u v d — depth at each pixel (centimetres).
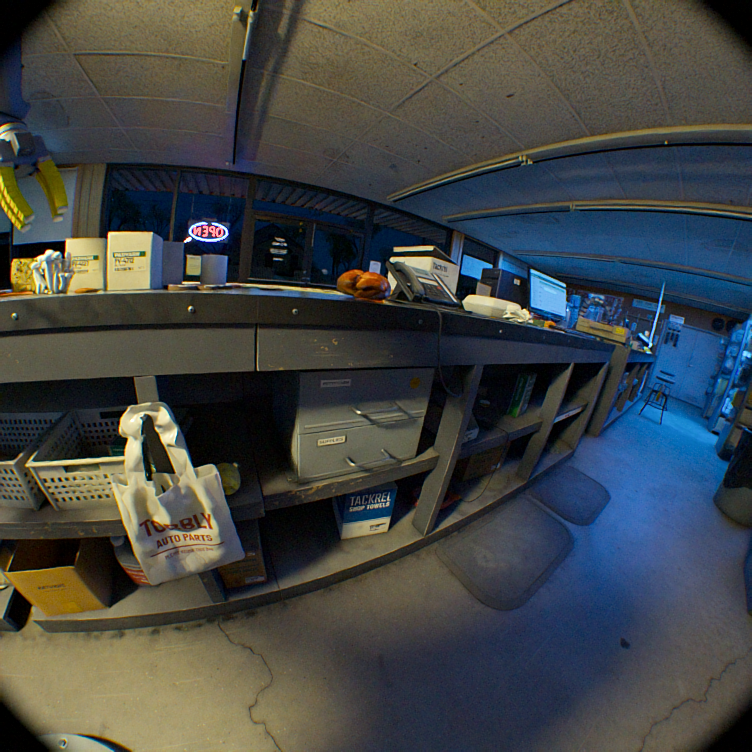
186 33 67.3
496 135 169.9
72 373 28.7
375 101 152.3
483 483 139.1
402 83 128.1
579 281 699.7
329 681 49.9
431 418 107.0
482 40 79.1
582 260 473.5
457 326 66.3
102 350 30.8
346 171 297.6
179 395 97.3
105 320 29.4
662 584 72.2
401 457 83.7
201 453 70.7
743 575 57.4
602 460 188.1
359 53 102.1
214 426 85.8
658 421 306.5
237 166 278.1
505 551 102.6
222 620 60.3
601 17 40.7
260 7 62.3
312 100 153.0
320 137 213.8
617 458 192.3
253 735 31.2
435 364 67.7
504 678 51.0
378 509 94.7
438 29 77.6
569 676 47.3
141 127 150.9
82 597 37.8
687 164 100.0
